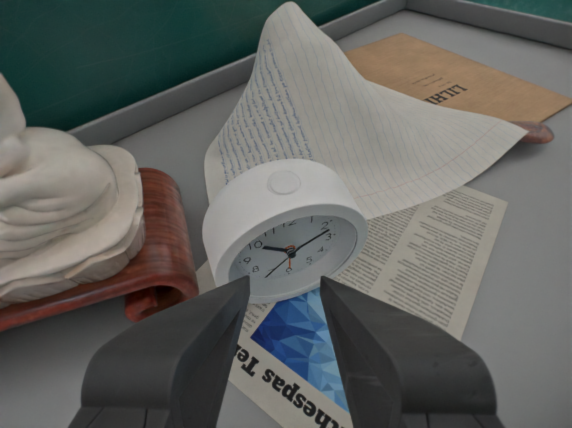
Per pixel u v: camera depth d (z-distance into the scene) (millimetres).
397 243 239
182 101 362
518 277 217
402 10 567
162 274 168
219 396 102
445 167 285
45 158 136
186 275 179
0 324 153
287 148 290
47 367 189
